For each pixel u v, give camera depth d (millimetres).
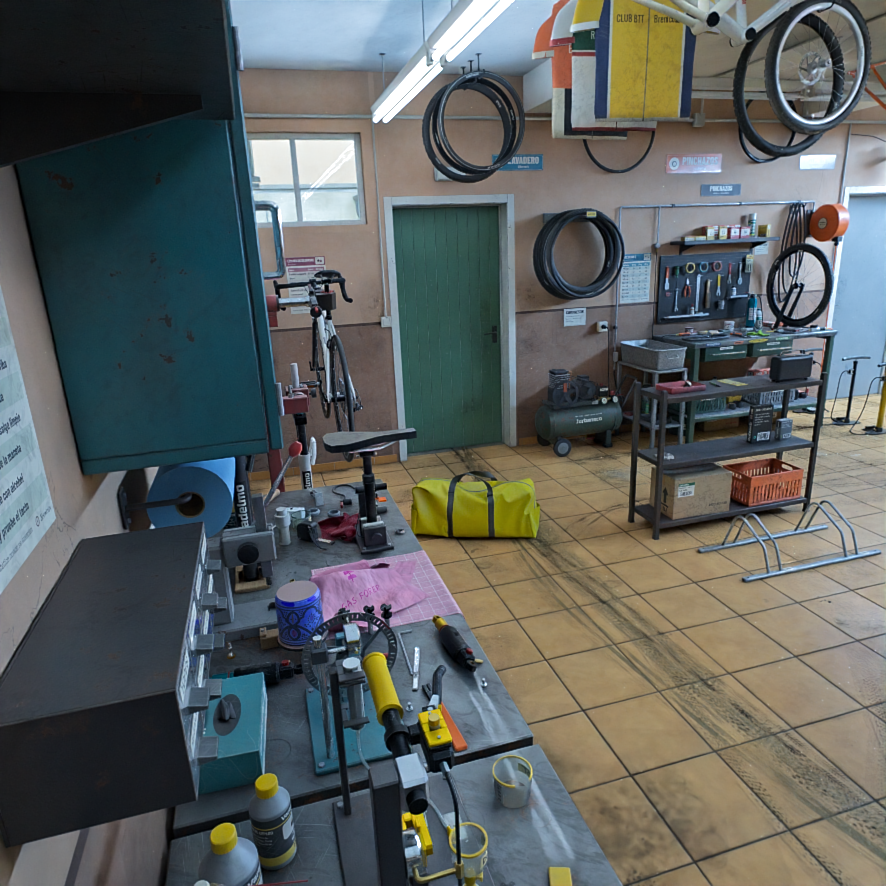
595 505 4437
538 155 5154
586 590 3364
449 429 5757
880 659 2725
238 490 1654
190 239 774
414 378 5536
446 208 5222
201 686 664
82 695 495
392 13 3523
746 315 5973
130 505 996
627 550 3776
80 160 721
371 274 5041
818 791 2097
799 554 3642
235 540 1453
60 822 499
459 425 5774
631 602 3235
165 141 739
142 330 786
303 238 4828
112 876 737
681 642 2898
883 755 2229
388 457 5488
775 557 3619
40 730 475
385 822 700
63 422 767
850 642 2850
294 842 948
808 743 2297
